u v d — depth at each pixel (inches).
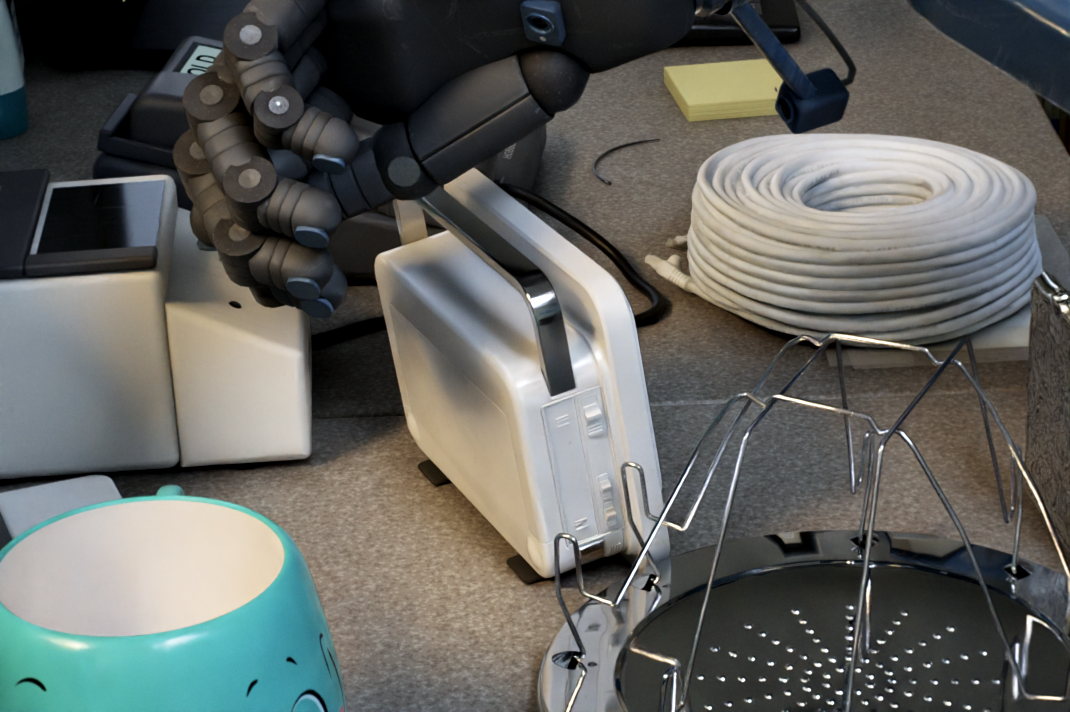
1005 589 40.83
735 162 52.82
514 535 42.73
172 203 48.20
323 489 45.83
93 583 36.44
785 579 41.62
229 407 45.89
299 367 45.74
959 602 40.75
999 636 39.79
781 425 47.37
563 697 38.60
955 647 39.62
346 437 47.66
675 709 35.92
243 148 38.05
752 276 50.01
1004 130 61.02
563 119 62.83
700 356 50.21
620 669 39.29
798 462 46.01
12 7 63.03
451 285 43.40
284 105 37.44
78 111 65.05
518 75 40.48
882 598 41.03
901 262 48.92
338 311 52.90
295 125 37.42
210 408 45.87
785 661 39.51
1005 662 39.12
